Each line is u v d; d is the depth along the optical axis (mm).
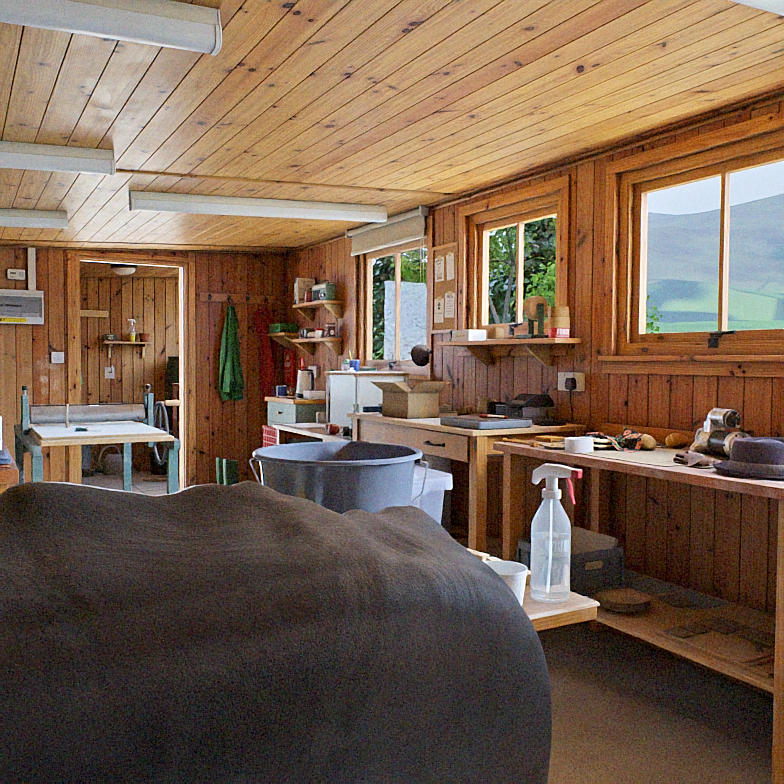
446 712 266
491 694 283
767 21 2062
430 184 4059
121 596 205
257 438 6730
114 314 8384
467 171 3771
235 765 211
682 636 2445
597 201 3467
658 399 3178
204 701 203
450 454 3399
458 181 4003
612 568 2983
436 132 3037
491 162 3597
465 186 4143
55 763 179
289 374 6619
